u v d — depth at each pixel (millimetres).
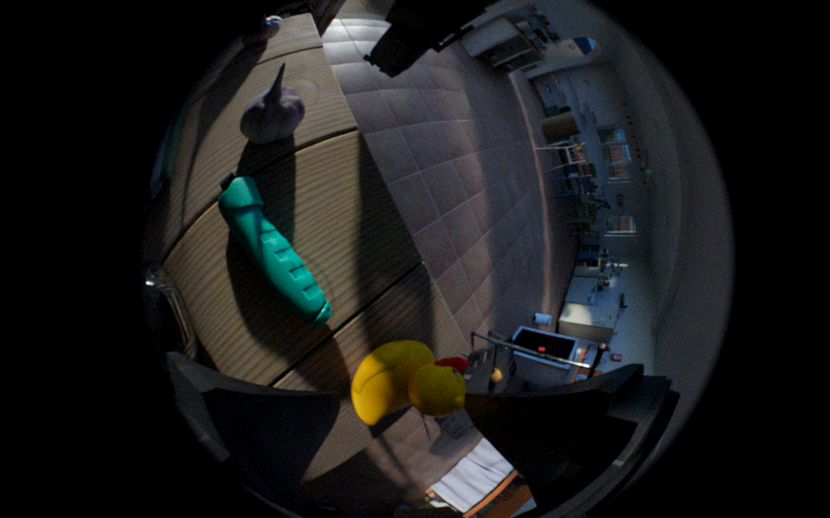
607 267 4655
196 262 58
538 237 2612
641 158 2501
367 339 164
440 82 1296
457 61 1449
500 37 1161
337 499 525
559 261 3560
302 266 111
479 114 1665
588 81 2297
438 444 1446
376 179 165
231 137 65
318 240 135
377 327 171
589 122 3201
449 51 1361
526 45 1354
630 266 4003
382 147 1025
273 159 101
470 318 1607
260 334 99
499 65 2023
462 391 123
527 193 2354
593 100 2633
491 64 1991
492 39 1245
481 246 1664
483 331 1752
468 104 1549
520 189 2203
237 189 68
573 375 2320
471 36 1340
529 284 2426
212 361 57
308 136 117
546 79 3059
